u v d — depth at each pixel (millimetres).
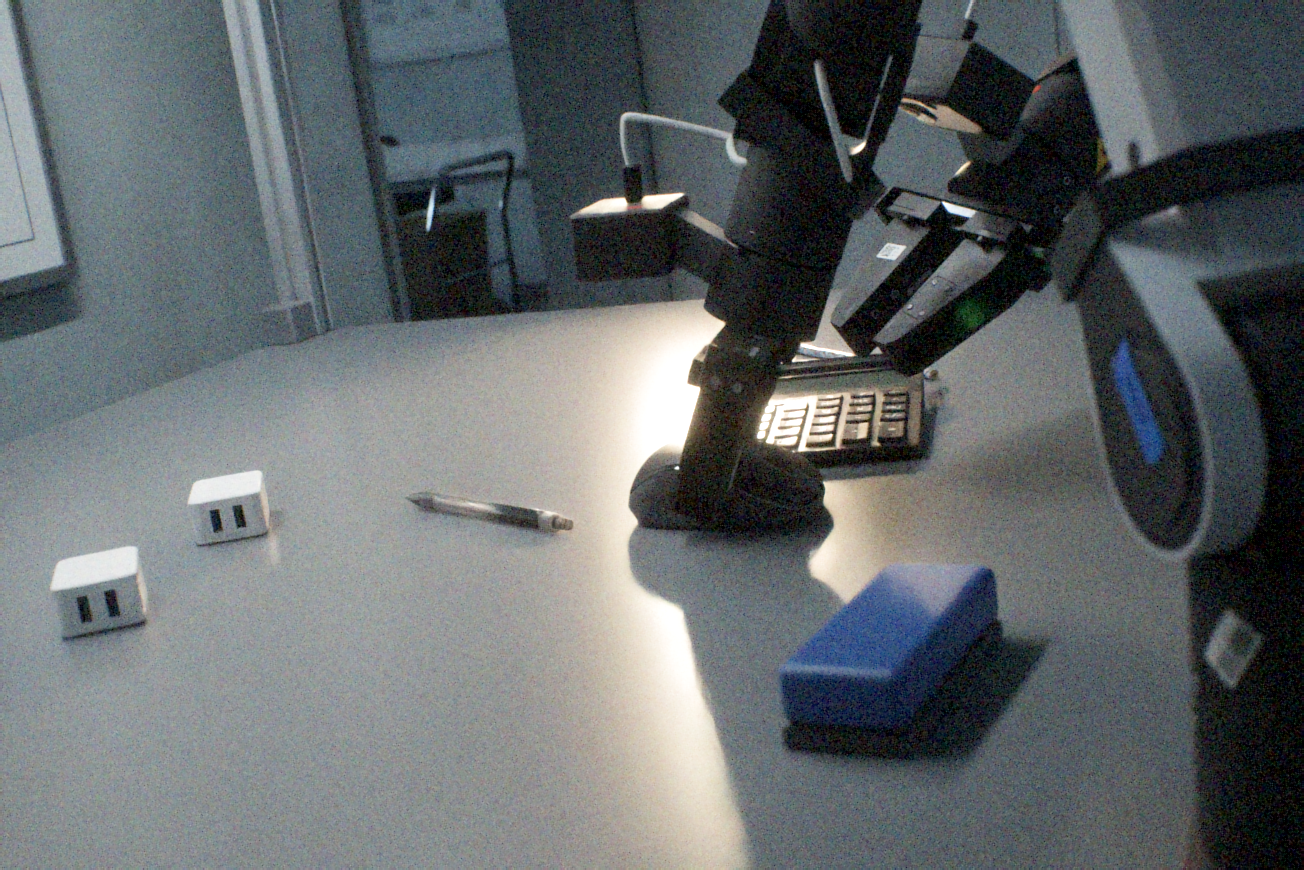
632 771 569
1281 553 421
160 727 672
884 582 628
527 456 1038
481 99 7912
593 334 1444
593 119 2944
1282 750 422
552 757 590
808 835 507
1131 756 528
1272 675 418
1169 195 421
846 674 551
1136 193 424
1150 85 433
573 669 670
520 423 1134
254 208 1899
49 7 1609
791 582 737
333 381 1397
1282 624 413
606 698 636
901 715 545
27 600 879
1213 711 438
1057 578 695
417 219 5814
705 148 2955
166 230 1756
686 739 589
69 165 1626
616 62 2901
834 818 515
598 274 803
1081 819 493
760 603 716
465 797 568
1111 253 425
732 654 662
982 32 2729
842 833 505
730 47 2889
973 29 837
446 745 613
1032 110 858
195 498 939
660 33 2928
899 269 871
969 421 969
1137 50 436
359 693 678
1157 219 429
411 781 587
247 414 1306
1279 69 434
